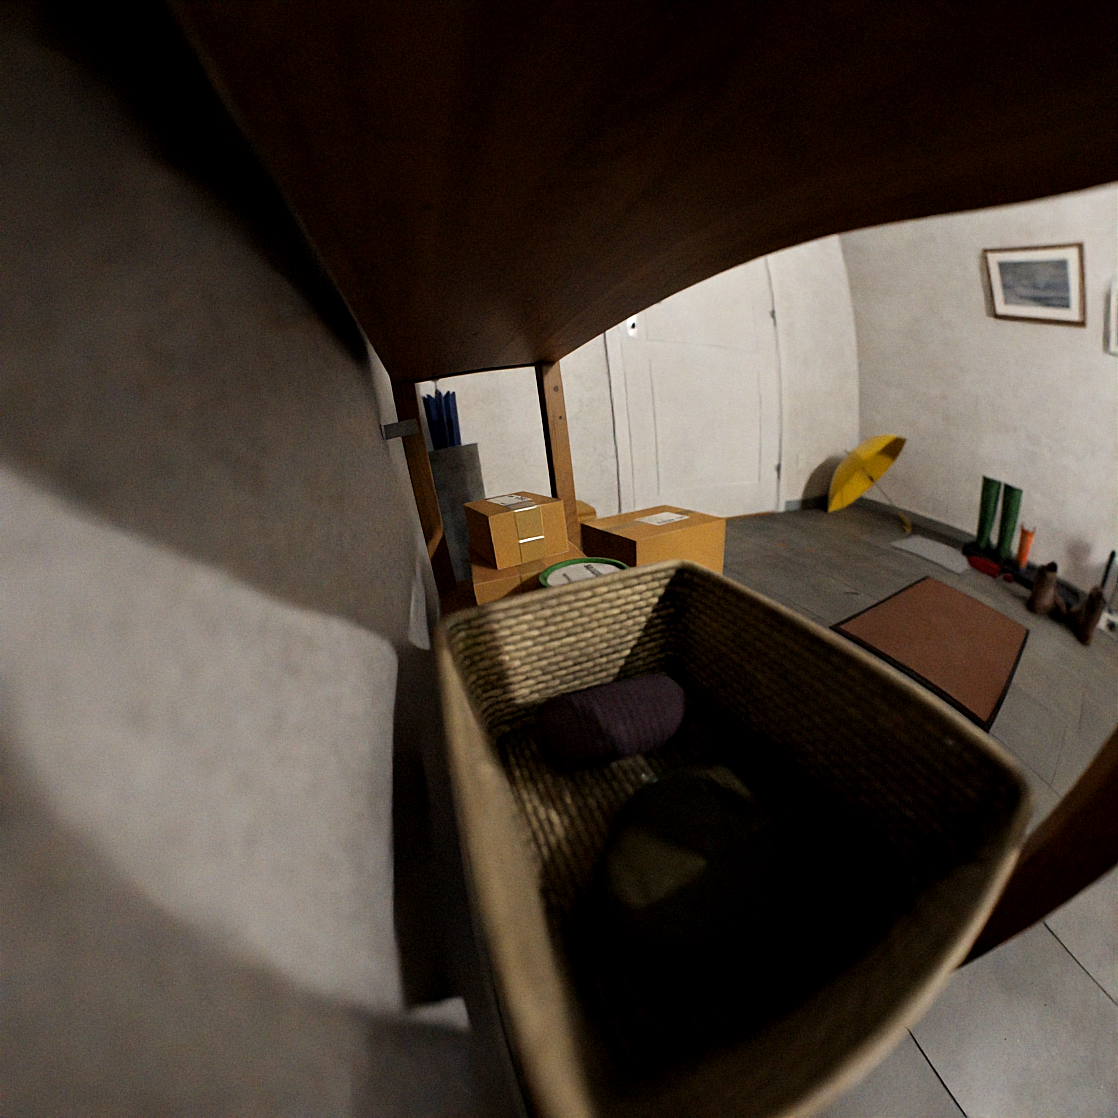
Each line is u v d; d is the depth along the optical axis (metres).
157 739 0.063
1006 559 0.832
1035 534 0.711
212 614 0.100
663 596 0.398
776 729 0.284
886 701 0.179
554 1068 0.062
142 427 0.064
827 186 0.064
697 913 0.168
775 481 1.729
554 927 0.209
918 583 0.895
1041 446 0.522
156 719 0.065
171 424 0.078
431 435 1.139
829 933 0.139
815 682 0.239
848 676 0.209
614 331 1.211
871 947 0.111
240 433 0.127
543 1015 0.081
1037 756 0.261
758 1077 0.057
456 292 0.256
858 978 0.087
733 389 1.440
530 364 0.660
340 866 0.135
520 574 0.556
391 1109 0.058
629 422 1.419
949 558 1.045
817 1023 0.073
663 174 0.097
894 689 0.171
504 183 0.109
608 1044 0.133
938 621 0.699
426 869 0.255
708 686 0.375
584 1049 0.103
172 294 0.060
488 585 0.552
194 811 0.068
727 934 0.154
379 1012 0.100
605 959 0.170
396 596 0.469
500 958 0.097
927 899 0.102
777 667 0.278
